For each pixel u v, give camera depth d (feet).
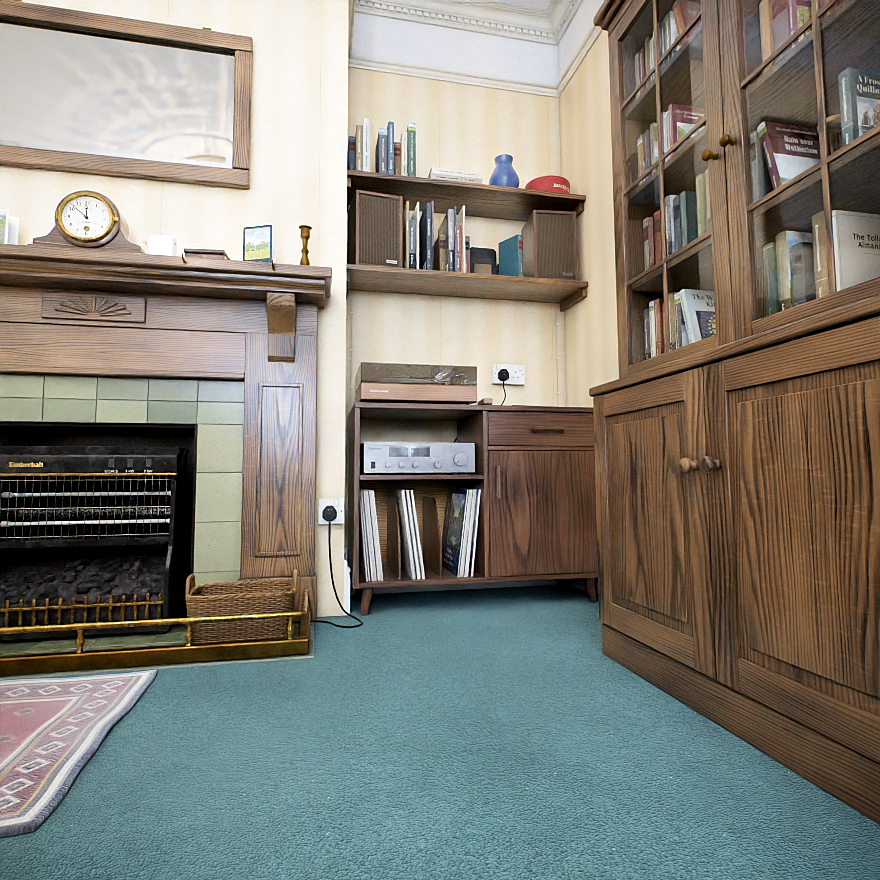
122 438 6.949
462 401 6.835
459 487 7.877
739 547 3.400
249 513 6.139
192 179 6.391
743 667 3.326
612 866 2.288
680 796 2.783
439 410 6.777
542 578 6.796
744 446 3.352
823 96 3.142
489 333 8.365
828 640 2.789
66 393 5.986
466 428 7.546
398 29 8.443
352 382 7.875
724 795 2.790
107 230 5.729
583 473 7.016
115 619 5.617
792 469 3.012
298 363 6.378
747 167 3.710
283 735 3.464
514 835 2.488
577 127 8.268
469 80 8.575
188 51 6.552
